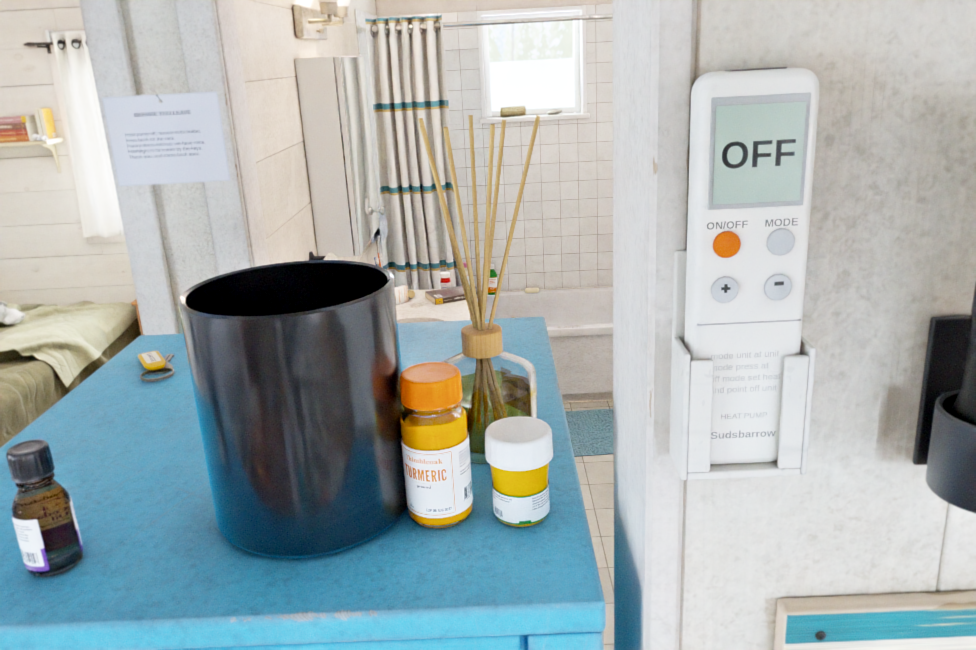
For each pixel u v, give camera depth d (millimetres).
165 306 1640
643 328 415
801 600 447
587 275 4930
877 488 430
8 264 4929
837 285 395
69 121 4527
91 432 696
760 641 461
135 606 466
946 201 382
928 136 373
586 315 4926
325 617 451
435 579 476
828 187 380
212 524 546
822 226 386
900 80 365
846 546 441
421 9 4468
